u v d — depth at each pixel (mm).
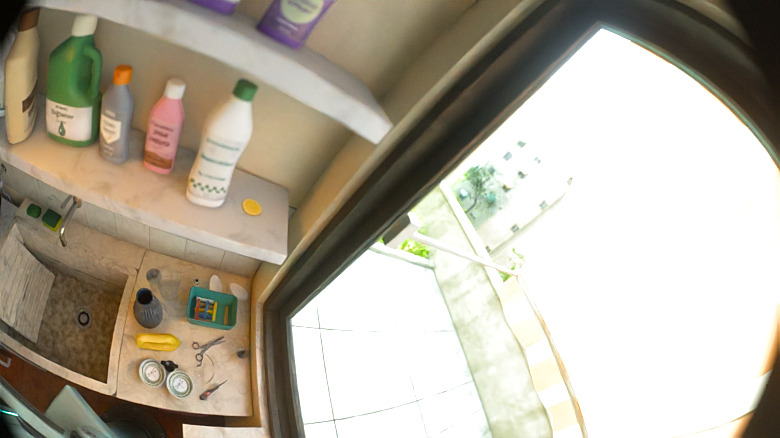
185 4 168
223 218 469
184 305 702
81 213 457
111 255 558
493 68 352
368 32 418
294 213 767
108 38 199
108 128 257
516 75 360
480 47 352
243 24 246
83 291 508
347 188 553
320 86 283
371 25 407
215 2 203
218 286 829
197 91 407
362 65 476
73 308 434
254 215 535
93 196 259
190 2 184
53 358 249
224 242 452
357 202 542
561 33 286
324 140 604
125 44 238
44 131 155
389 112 498
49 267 384
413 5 382
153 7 124
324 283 674
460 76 396
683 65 103
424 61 457
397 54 469
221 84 418
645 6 111
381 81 515
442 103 419
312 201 673
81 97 187
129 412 622
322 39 411
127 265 598
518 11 292
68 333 366
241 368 715
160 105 303
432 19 411
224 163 397
